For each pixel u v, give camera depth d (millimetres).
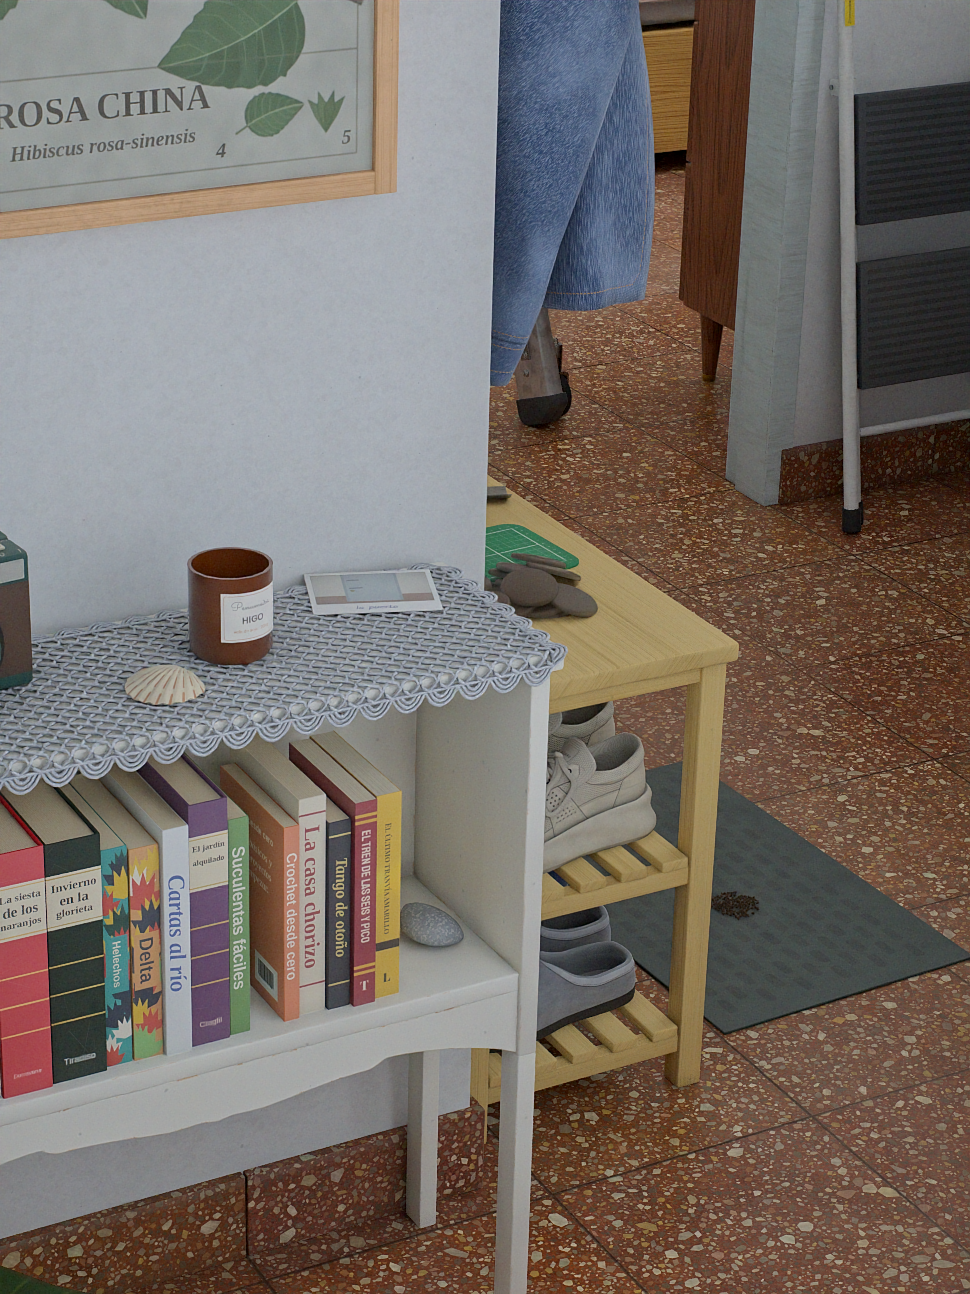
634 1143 2926
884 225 4446
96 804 2346
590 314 5396
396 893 2421
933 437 4637
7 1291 1247
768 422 4477
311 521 2483
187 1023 2360
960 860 3490
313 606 2433
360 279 2418
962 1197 2855
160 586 2434
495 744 2461
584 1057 2941
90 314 2311
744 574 4280
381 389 2468
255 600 2306
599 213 2552
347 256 2404
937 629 4115
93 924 2282
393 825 2394
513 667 2358
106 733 2210
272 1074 2409
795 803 3615
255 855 2406
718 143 4845
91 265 2296
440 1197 2827
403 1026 2458
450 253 2451
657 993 3192
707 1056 3077
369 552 2523
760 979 3217
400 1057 2752
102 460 2364
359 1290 2695
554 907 2850
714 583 4246
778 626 4110
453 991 2469
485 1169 2878
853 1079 3044
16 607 2249
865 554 4363
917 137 4311
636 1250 2762
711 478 4637
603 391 5005
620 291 2604
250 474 2436
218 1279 2705
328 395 2445
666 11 6185
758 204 4396
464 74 2394
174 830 2284
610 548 4358
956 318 4422
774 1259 2755
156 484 2397
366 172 2344
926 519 4499
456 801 2547
